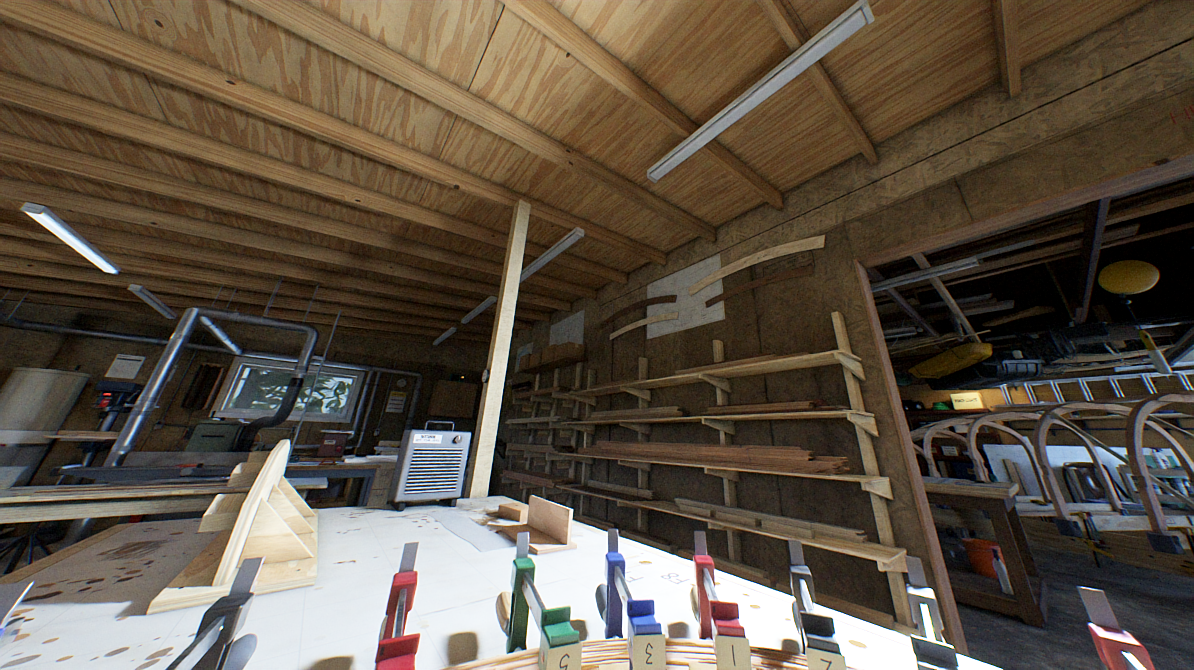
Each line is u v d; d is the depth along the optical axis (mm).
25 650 457
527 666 373
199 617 550
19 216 2526
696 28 1505
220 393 4594
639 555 915
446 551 900
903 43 1599
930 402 7131
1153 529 2805
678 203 2723
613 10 1428
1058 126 1591
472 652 482
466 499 1657
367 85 1700
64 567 727
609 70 1549
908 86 1812
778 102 1877
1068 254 2800
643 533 2656
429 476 1450
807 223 2424
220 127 1901
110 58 1407
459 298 4447
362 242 2853
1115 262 2539
